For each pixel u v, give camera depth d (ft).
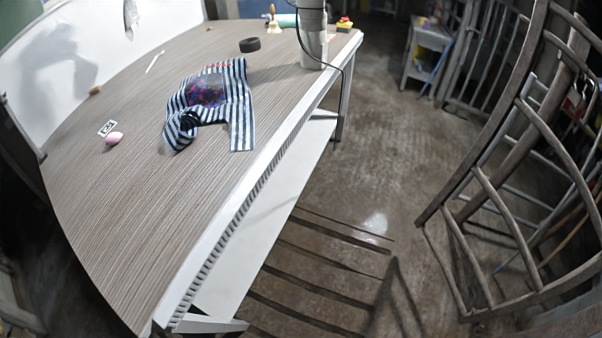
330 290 3.540
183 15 3.914
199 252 1.158
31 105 1.588
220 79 2.021
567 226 3.252
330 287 3.570
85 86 2.561
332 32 3.337
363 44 10.386
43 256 3.396
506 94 1.322
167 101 2.016
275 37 3.193
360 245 4.053
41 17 1.044
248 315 3.285
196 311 3.277
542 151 5.478
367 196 4.697
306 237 4.187
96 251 1.095
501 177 2.690
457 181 2.293
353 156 5.415
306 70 2.376
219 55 2.841
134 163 1.594
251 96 2.068
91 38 2.247
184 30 4.169
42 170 1.636
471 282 3.240
